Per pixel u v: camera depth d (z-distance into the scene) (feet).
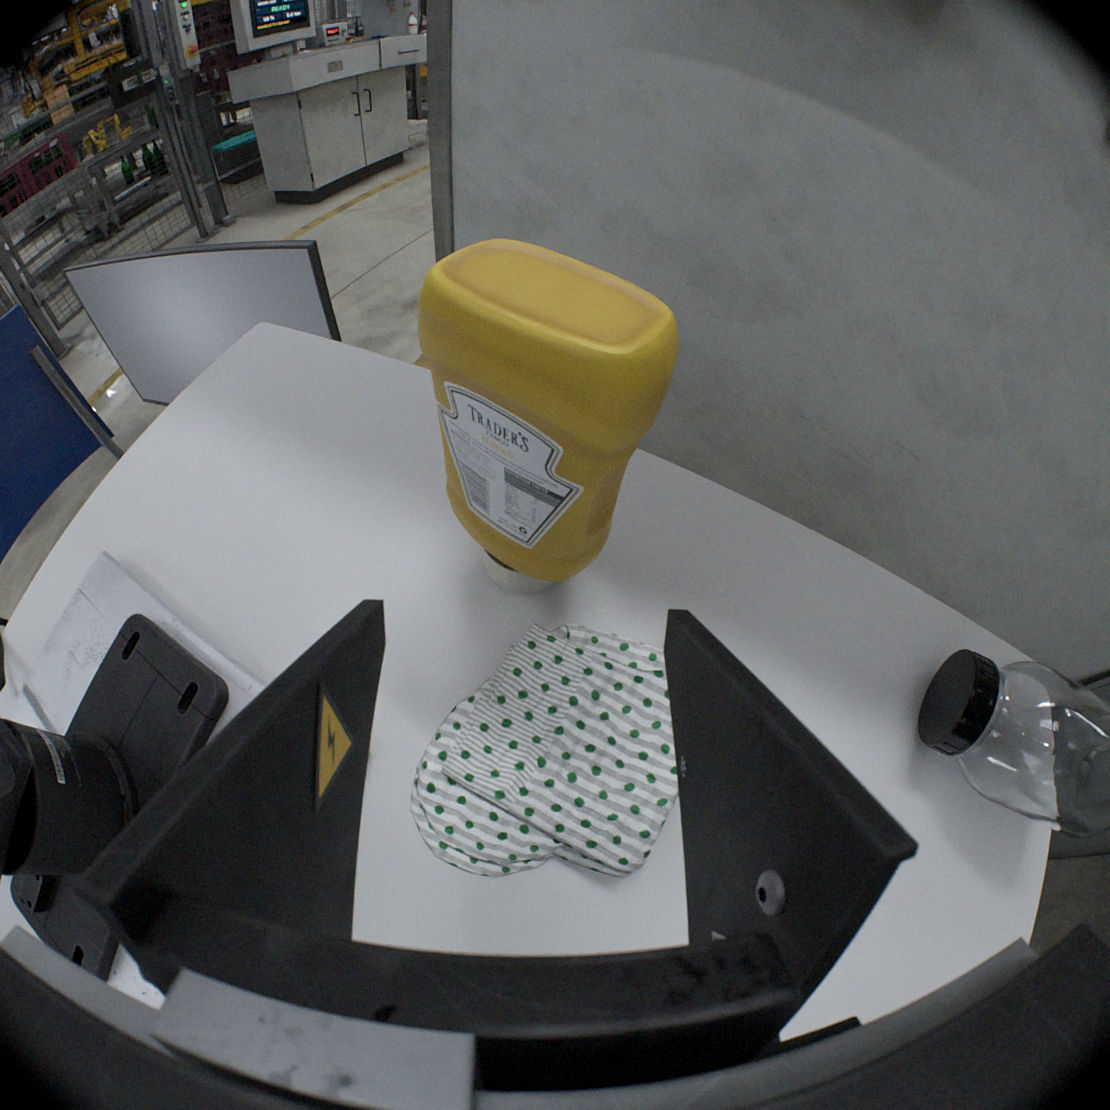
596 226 1.958
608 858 0.499
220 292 2.318
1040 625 2.426
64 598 0.617
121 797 0.417
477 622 0.702
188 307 2.456
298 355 0.947
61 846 0.285
